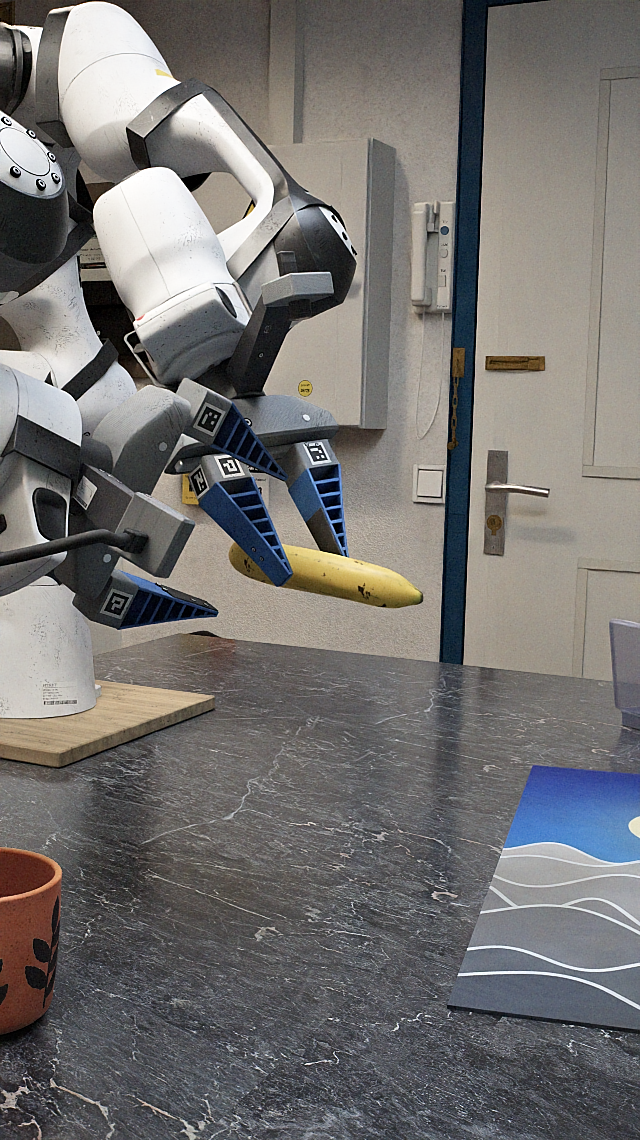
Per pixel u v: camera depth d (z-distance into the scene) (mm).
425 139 2653
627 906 926
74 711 1405
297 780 1236
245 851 1032
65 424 759
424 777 1257
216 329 927
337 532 954
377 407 2703
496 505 2644
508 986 791
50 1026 729
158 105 1122
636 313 2485
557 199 2531
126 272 974
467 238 2620
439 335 2682
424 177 2662
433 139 2645
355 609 2832
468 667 1814
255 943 853
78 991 775
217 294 900
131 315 1049
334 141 2620
